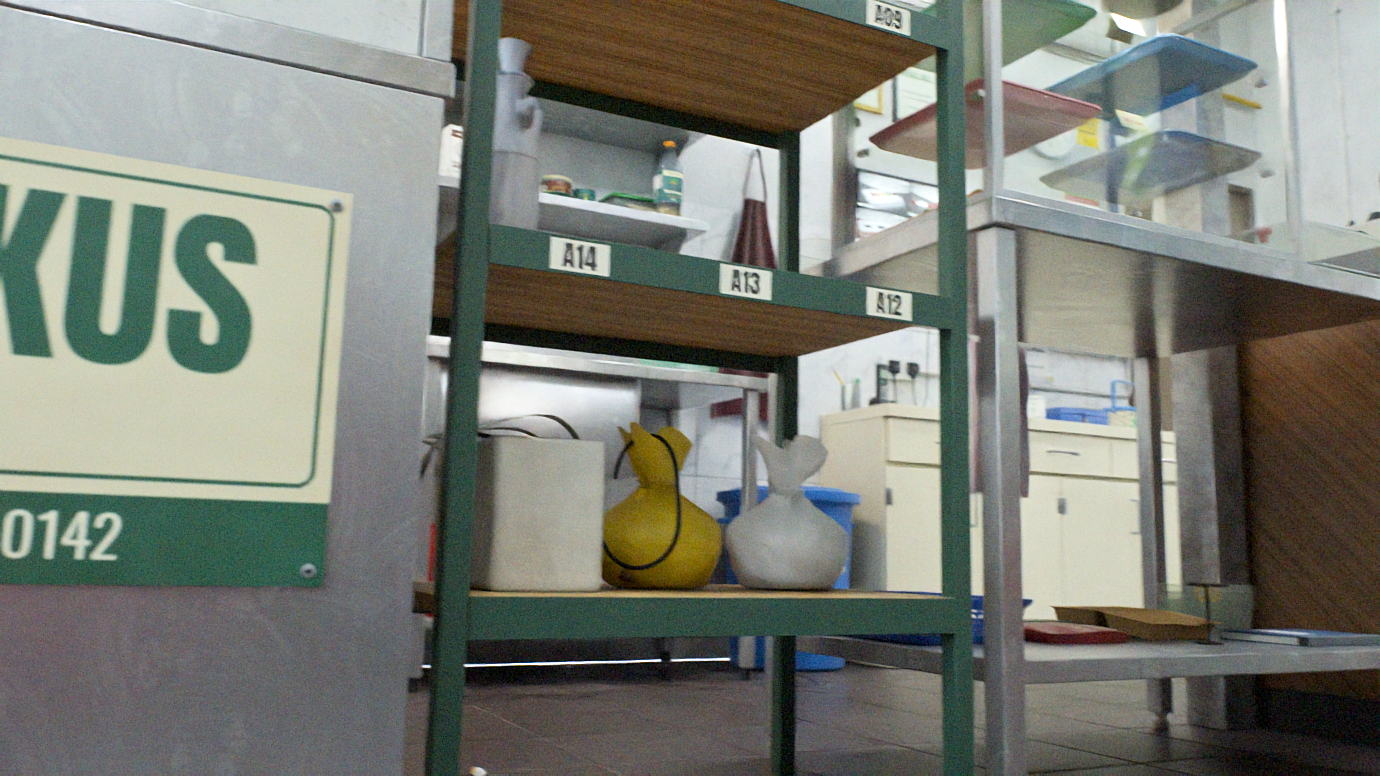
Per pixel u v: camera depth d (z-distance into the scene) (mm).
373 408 1065
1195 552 2448
